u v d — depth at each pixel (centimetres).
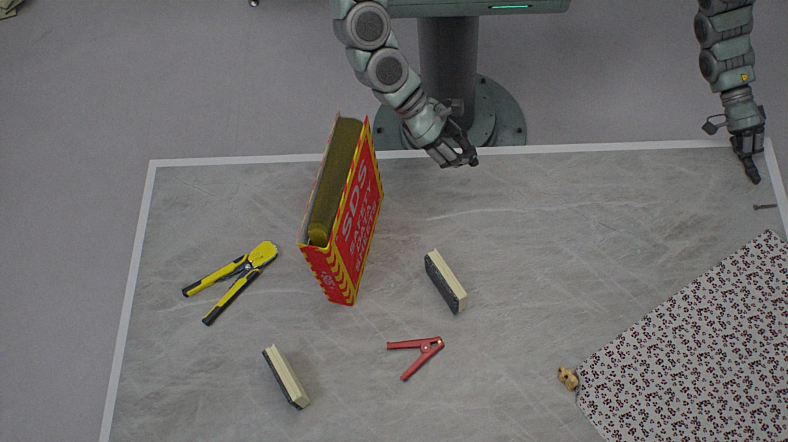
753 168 134.8
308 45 256.4
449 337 127.1
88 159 241.8
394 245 136.2
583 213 135.9
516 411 120.2
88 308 216.5
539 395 121.1
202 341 130.6
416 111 108.4
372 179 126.7
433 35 172.8
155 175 148.1
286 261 136.6
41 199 236.0
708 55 130.1
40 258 225.9
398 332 128.3
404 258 134.8
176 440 122.8
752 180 134.5
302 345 128.7
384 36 101.4
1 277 223.9
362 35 100.0
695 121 228.5
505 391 121.9
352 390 124.2
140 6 272.5
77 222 230.8
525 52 246.8
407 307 130.3
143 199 146.0
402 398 122.9
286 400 124.4
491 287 130.7
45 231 230.3
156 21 268.2
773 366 119.7
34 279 222.6
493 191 139.7
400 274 133.4
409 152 145.7
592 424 118.1
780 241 129.8
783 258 128.1
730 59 128.8
